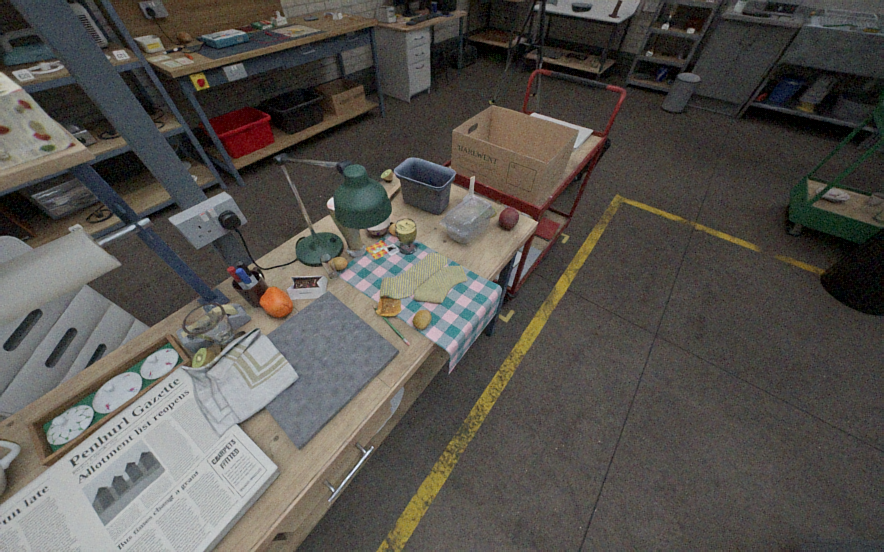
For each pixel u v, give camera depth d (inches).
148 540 21.07
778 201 104.53
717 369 65.90
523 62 179.18
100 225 85.81
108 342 52.55
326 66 134.70
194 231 30.83
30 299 20.54
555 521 49.22
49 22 19.65
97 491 22.79
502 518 49.39
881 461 55.17
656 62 156.01
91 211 89.63
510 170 50.06
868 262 71.47
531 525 48.87
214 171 100.37
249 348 30.42
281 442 26.10
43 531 21.31
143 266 82.58
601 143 65.26
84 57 21.39
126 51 78.34
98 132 84.28
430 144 126.77
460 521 49.08
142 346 31.58
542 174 47.19
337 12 121.89
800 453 55.83
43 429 26.28
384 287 35.92
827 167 118.92
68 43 20.60
